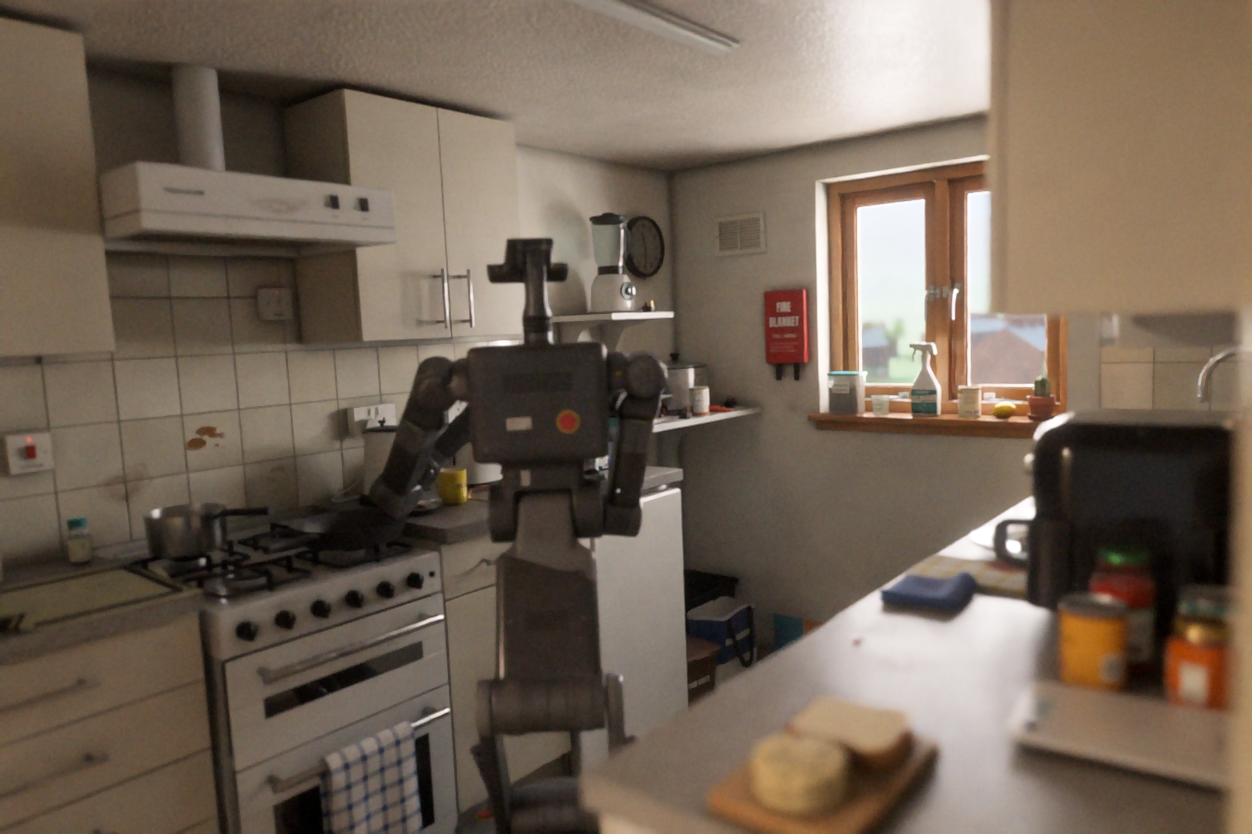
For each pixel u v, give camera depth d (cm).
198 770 175.5
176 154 223.4
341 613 196.5
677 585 295.3
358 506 252.6
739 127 299.9
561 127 289.0
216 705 180.0
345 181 229.5
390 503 202.6
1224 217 86.8
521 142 309.2
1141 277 91.9
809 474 355.3
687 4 183.0
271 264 243.4
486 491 266.3
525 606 178.4
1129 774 90.4
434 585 216.3
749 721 106.0
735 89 251.0
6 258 170.7
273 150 243.2
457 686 226.3
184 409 226.5
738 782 88.6
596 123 285.4
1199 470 119.3
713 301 375.4
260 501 243.3
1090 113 93.2
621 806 92.2
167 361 223.0
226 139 233.1
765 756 85.9
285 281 247.3
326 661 186.6
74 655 157.6
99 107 209.4
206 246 222.5
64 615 159.6
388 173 237.0
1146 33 89.3
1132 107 90.7
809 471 355.1
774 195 351.6
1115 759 90.6
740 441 374.4
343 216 206.4
